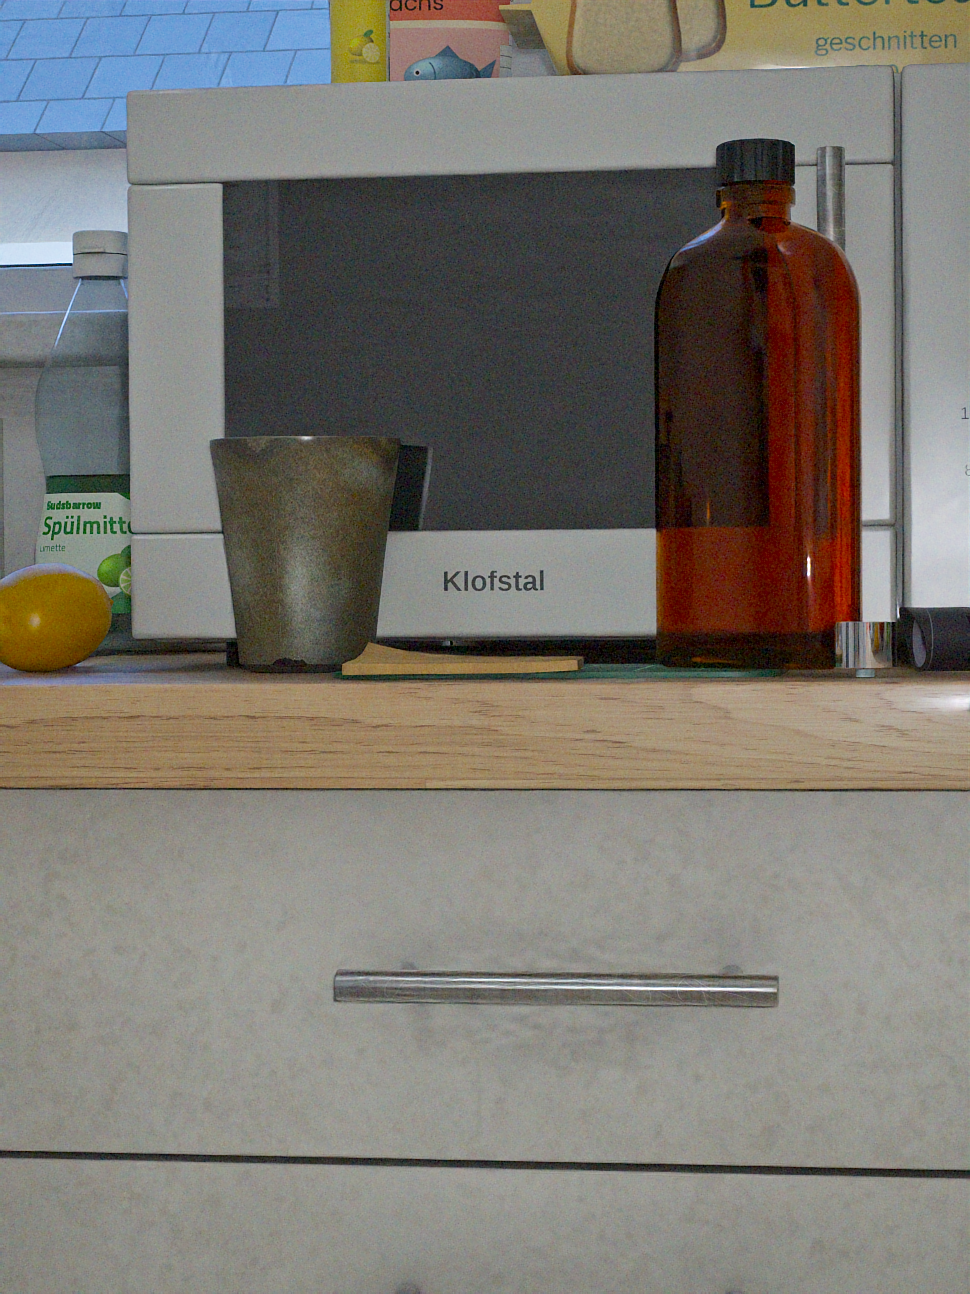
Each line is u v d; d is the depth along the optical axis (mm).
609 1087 1178
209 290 1365
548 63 1750
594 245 1342
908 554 1321
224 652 1763
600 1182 1179
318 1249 1196
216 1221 1202
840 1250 1166
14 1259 1215
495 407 1355
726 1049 1171
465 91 1346
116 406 1800
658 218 1338
